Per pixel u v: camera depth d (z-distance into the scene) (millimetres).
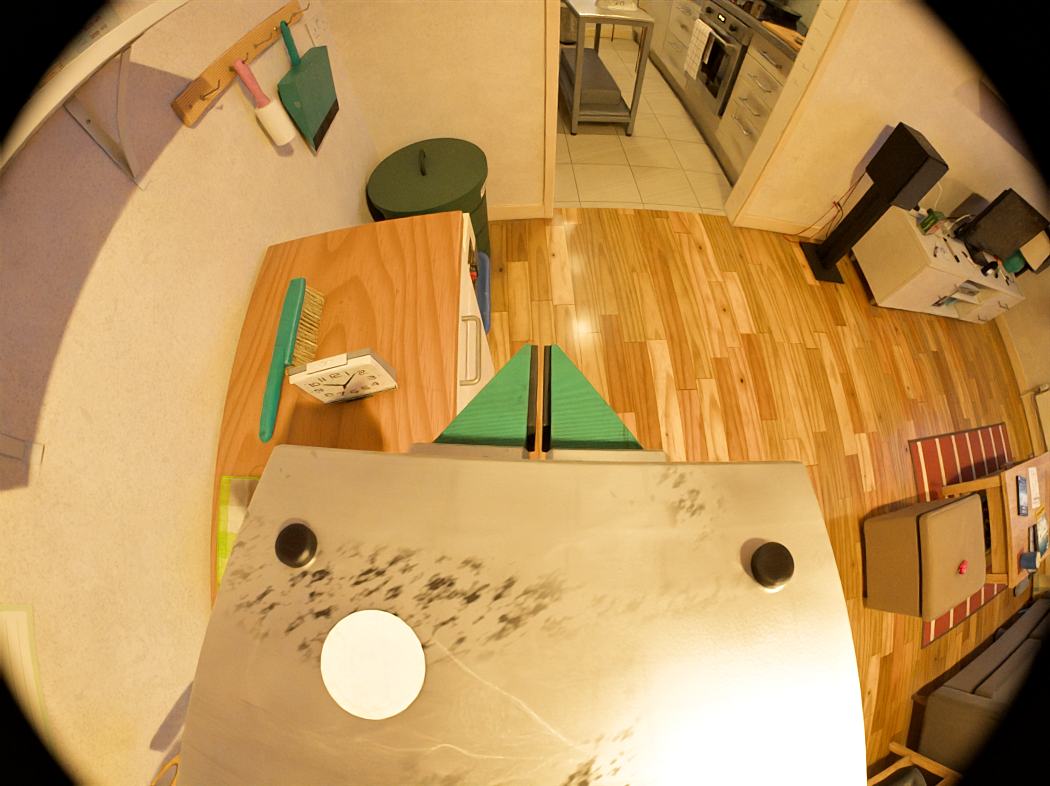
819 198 1304
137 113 255
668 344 1409
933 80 495
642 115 1916
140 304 352
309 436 505
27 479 178
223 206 498
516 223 1627
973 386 1257
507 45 829
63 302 225
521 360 100
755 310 1443
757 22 903
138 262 337
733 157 1527
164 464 401
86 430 268
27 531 167
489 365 1157
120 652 248
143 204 322
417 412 508
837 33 537
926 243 982
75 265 233
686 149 1795
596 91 1650
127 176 279
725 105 1446
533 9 707
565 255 1556
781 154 1124
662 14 1684
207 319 499
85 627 210
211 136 420
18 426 171
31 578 158
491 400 90
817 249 1503
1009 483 708
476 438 83
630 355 1401
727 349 1392
